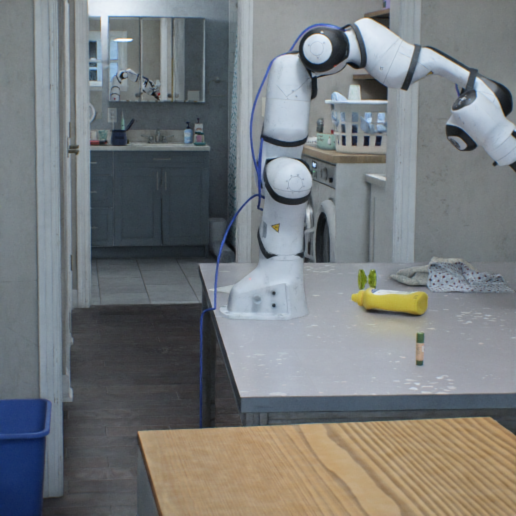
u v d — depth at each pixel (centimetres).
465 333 277.7
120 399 513.4
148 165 908.2
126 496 393.7
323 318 293.5
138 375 555.5
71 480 408.8
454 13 390.8
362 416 223.5
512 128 272.5
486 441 192.0
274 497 164.7
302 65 288.1
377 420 224.9
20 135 375.1
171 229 918.5
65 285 518.9
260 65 715.3
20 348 384.5
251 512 158.8
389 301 298.4
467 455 184.6
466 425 200.9
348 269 371.1
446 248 401.7
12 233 378.9
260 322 287.7
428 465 179.5
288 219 289.8
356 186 584.9
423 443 190.4
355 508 160.8
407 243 398.1
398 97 391.9
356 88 652.3
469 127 272.5
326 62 279.5
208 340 379.6
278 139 290.8
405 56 280.9
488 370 242.0
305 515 158.0
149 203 913.1
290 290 292.1
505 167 400.9
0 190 376.5
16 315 382.8
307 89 289.3
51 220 379.1
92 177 903.0
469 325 287.0
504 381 233.2
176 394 522.6
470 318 295.6
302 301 296.1
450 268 346.0
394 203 396.7
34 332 384.4
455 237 401.6
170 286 797.3
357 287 338.6
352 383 230.3
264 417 221.6
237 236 732.7
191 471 175.2
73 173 707.4
